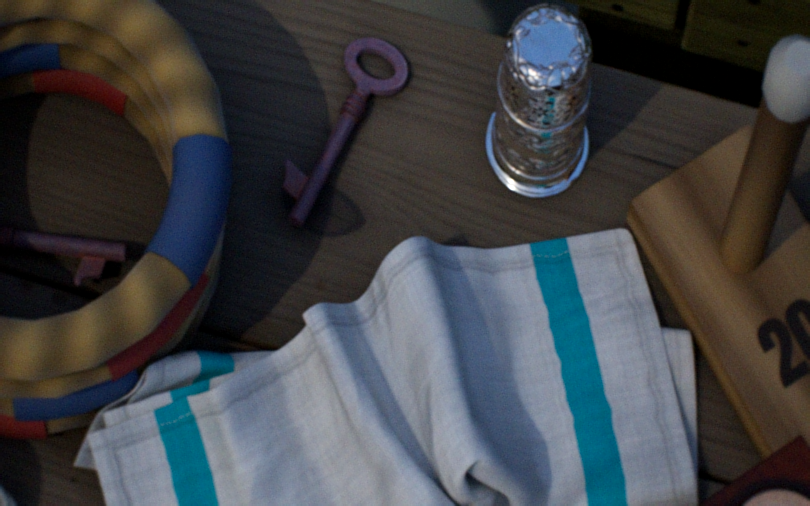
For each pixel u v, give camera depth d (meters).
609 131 1.012
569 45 0.932
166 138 0.969
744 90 1.427
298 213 0.984
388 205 1.000
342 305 0.959
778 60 0.831
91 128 1.011
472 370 0.951
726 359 0.958
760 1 1.251
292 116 1.013
